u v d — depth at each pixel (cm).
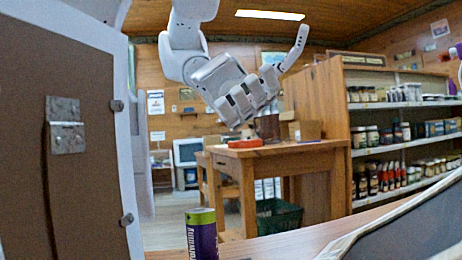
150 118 541.9
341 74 155.6
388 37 518.0
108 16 48.2
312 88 188.2
